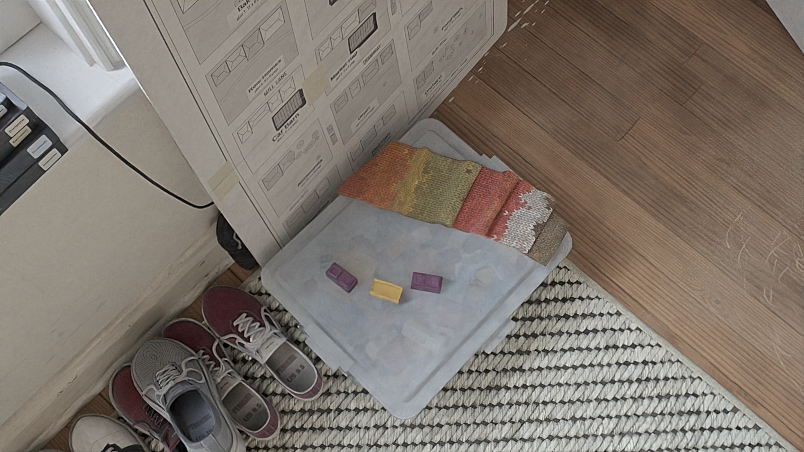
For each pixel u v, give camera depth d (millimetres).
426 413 1436
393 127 1528
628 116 1647
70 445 1375
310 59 1156
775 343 1488
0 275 1008
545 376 1465
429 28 1420
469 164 1385
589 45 1704
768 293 1521
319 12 1091
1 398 1238
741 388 1463
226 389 1348
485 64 1685
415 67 1461
